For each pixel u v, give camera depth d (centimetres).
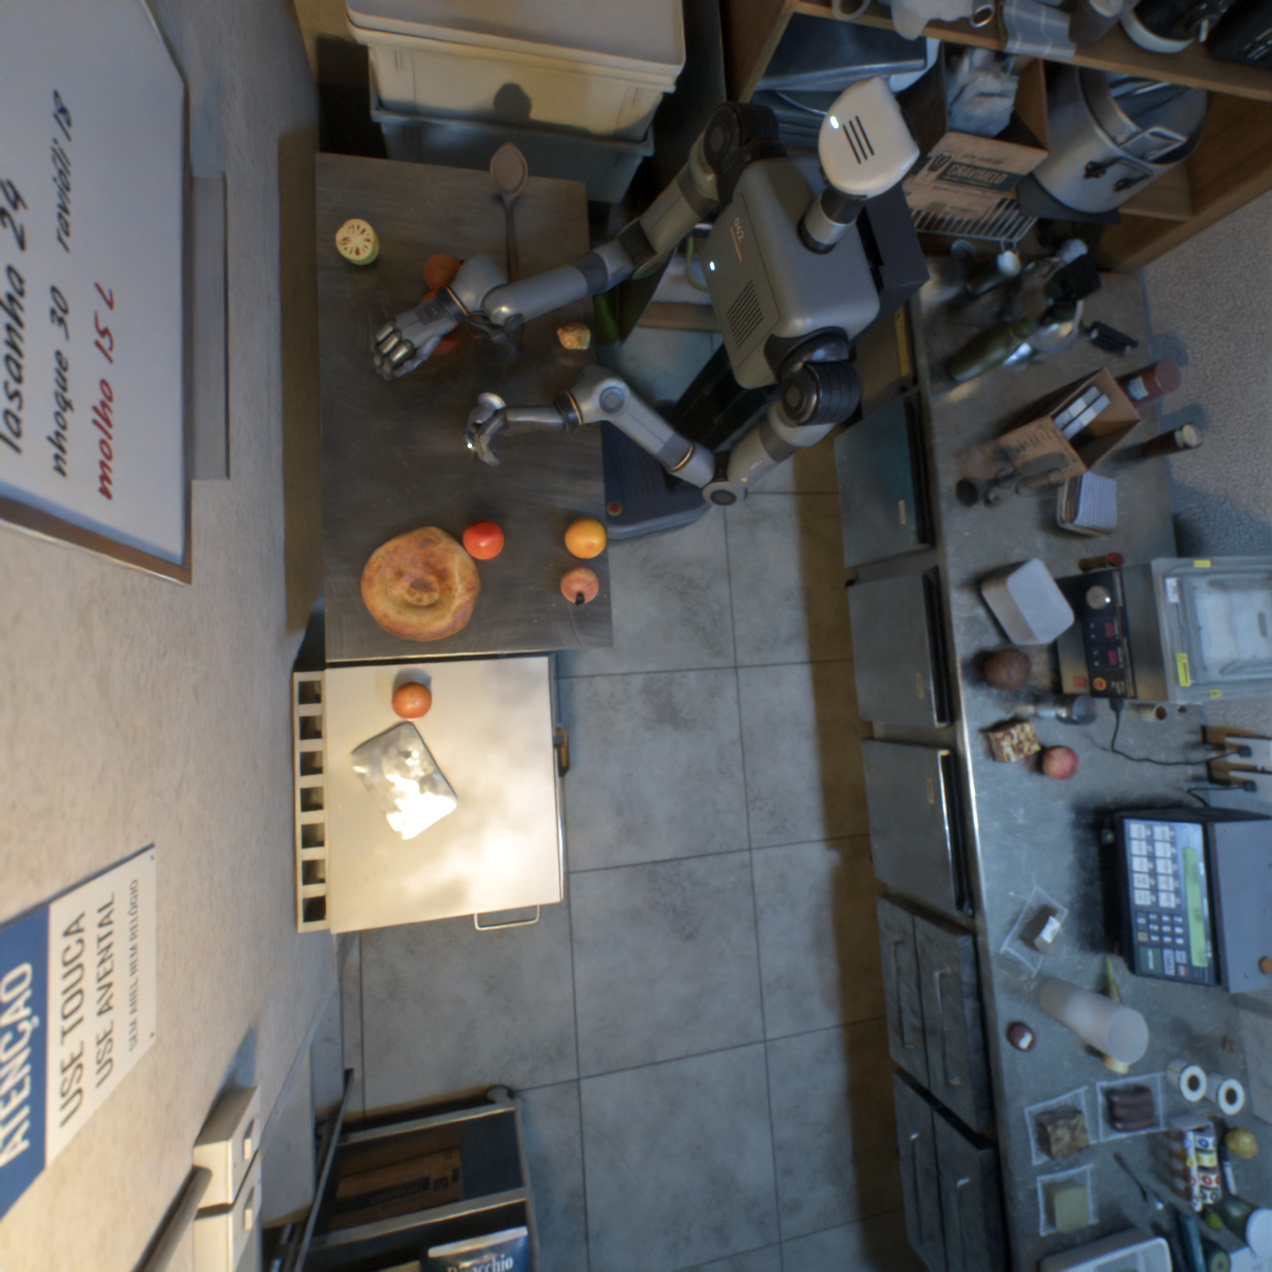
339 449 127.9
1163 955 172.8
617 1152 216.2
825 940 239.7
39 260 55.8
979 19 133.8
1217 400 201.3
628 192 209.1
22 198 53.8
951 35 133.7
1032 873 181.4
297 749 132.6
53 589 57.7
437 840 135.2
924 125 156.6
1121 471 202.6
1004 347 174.7
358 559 126.7
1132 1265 176.0
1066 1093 177.0
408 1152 188.9
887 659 205.4
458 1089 207.3
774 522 251.7
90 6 65.5
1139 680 166.0
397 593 125.3
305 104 172.7
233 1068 95.4
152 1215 70.6
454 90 152.8
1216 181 190.6
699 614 241.2
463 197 138.6
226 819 96.6
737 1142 225.4
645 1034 222.0
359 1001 203.4
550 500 136.4
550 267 141.5
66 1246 55.9
